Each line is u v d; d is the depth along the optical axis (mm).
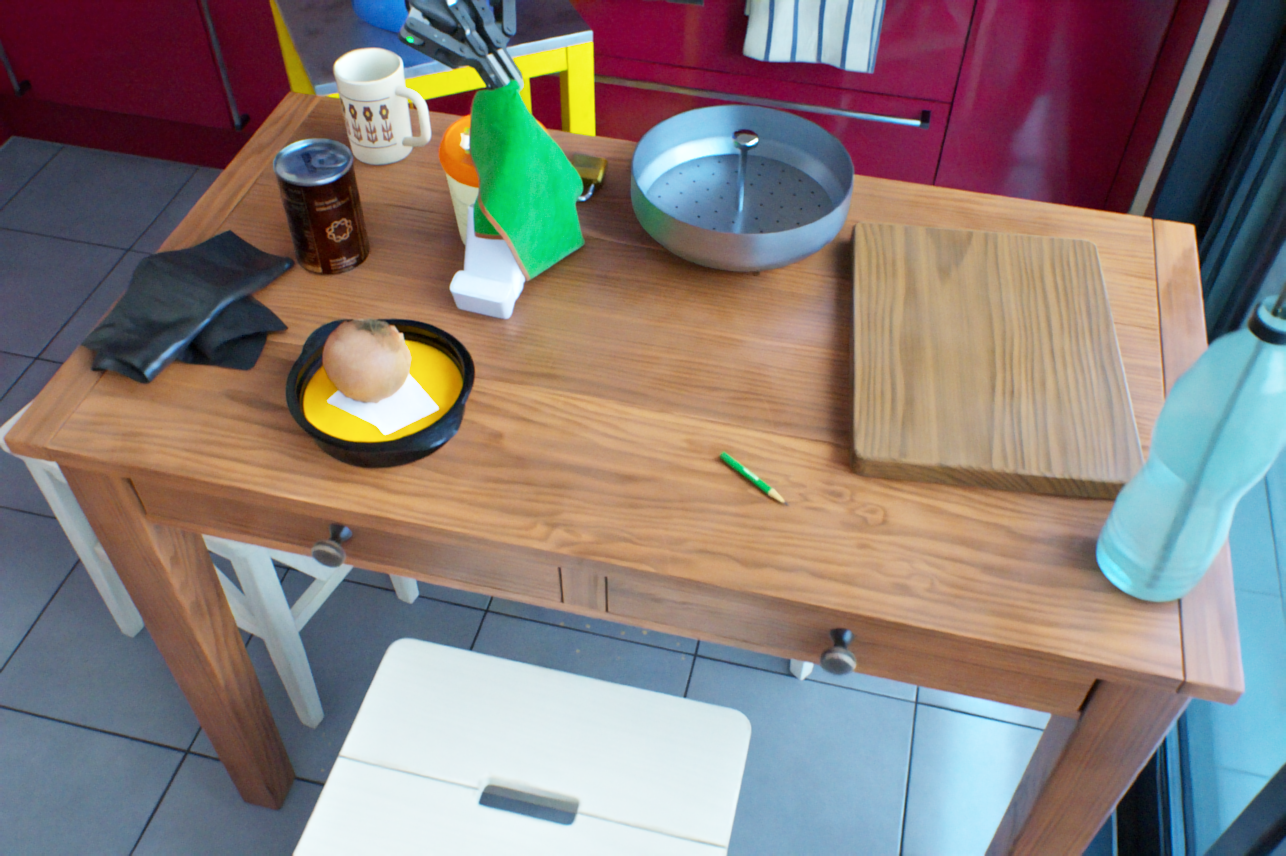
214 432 1062
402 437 1004
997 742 1708
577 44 1654
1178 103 1892
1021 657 930
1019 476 1011
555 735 1211
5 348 2236
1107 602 949
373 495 1015
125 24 2323
